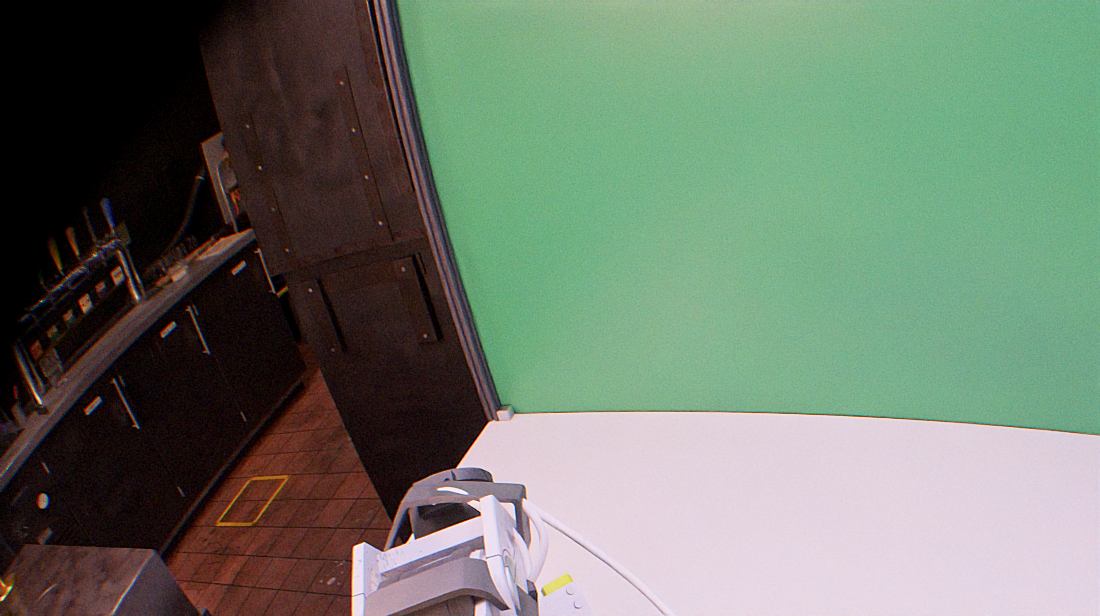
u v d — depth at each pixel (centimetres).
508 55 66.7
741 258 86.8
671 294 91.6
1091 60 62.1
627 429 103.7
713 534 88.9
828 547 86.7
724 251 86.3
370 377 157.6
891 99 69.5
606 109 72.6
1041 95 66.4
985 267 83.6
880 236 82.6
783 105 71.3
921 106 69.7
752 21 63.7
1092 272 81.5
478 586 31.7
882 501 91.3
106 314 210.7
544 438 103.9
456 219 84.2
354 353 152.3
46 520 159.8
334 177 112.4
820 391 100.4
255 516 245.8
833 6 61.7
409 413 165.4
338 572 220.4
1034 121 68.9
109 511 192.6
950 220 79.8
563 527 39.6
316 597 213.5
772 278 88.5
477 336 98.2
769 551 86.7
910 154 74.3
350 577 218.4
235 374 252.9
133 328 187.8
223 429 252.0
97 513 186.2
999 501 90.6
